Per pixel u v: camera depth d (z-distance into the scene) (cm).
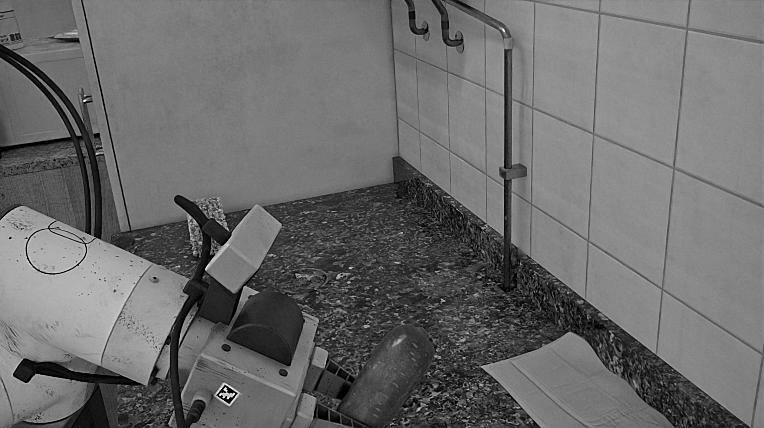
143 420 94.5
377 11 154.3
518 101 111.0
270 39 149.0
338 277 127.4
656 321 89.0
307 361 55.4
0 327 51.0
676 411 85.6
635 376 92.2
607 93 89.8
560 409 91.1
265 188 159.6
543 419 89.5
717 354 79.9
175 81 145.7
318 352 56.9
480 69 121.0
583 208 99.6
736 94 70.7
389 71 159.8
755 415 76.2
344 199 161.1
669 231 83.7
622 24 84.8
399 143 165.8
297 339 52.2
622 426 87.3
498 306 115.0
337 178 164.4
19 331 49.9
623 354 93.8
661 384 87.4
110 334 48.7
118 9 137.8
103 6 136.8
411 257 132.8
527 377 97.5
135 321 48.7
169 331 49.0
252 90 151.4
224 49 146.7
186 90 147.0
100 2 136.4
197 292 50.2
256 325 49.0
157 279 50.4
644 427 86.3
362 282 125.2
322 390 56.0
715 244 77.1
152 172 150.4
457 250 134.2
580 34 92.9
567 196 102.9
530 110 108.1
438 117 141.6
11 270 47.9
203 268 50.9
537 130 107.3
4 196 199.6
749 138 70.2
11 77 203.8
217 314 50.9
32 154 205.0
